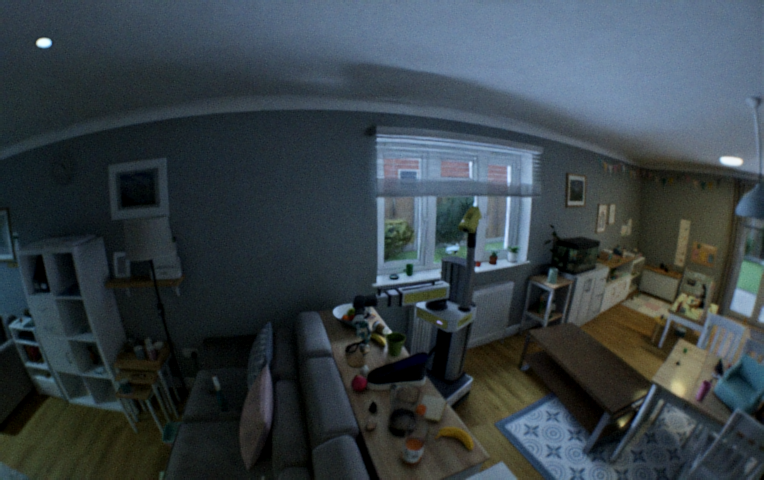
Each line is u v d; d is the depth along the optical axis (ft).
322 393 3.519
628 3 1.177
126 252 4.541
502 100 5.643
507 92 5.025
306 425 3.468
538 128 7.776
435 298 5.610
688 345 2.791
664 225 9.460
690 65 1.350
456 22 2.689
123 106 4.684
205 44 3.055
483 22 2.566
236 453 3.565
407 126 6.940
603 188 9.545
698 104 2.054
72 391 5.003
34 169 4.684
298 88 5.506
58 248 4.263
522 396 6.031
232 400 4.883
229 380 5.515
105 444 3.975
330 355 4.635
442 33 3.026
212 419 4.382
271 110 6.143
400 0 2.364
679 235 8.386
